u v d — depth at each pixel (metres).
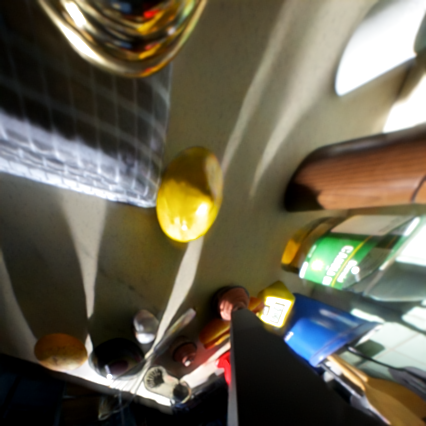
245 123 0.131
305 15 0.105
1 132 0.064
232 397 0.059
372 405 0.214
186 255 0.197
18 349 0.209
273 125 0.138
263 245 0.227
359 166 0.130
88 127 0.070
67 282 0.171
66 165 0.082
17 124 0.063
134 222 0.154
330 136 0.159
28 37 0.055
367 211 0.219
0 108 0.060
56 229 0.137
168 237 0.174
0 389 1.300
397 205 0.194
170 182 0.104
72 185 0.108
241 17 0.097
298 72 0.121
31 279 0.158
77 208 0.133
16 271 0.149
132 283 0.198
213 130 0.128
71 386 1.245
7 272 0.147
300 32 0.109
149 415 1.900
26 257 0.144
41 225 0.132
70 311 0.196
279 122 0.138
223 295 0.229
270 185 0.173
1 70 0.056
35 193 0.119
